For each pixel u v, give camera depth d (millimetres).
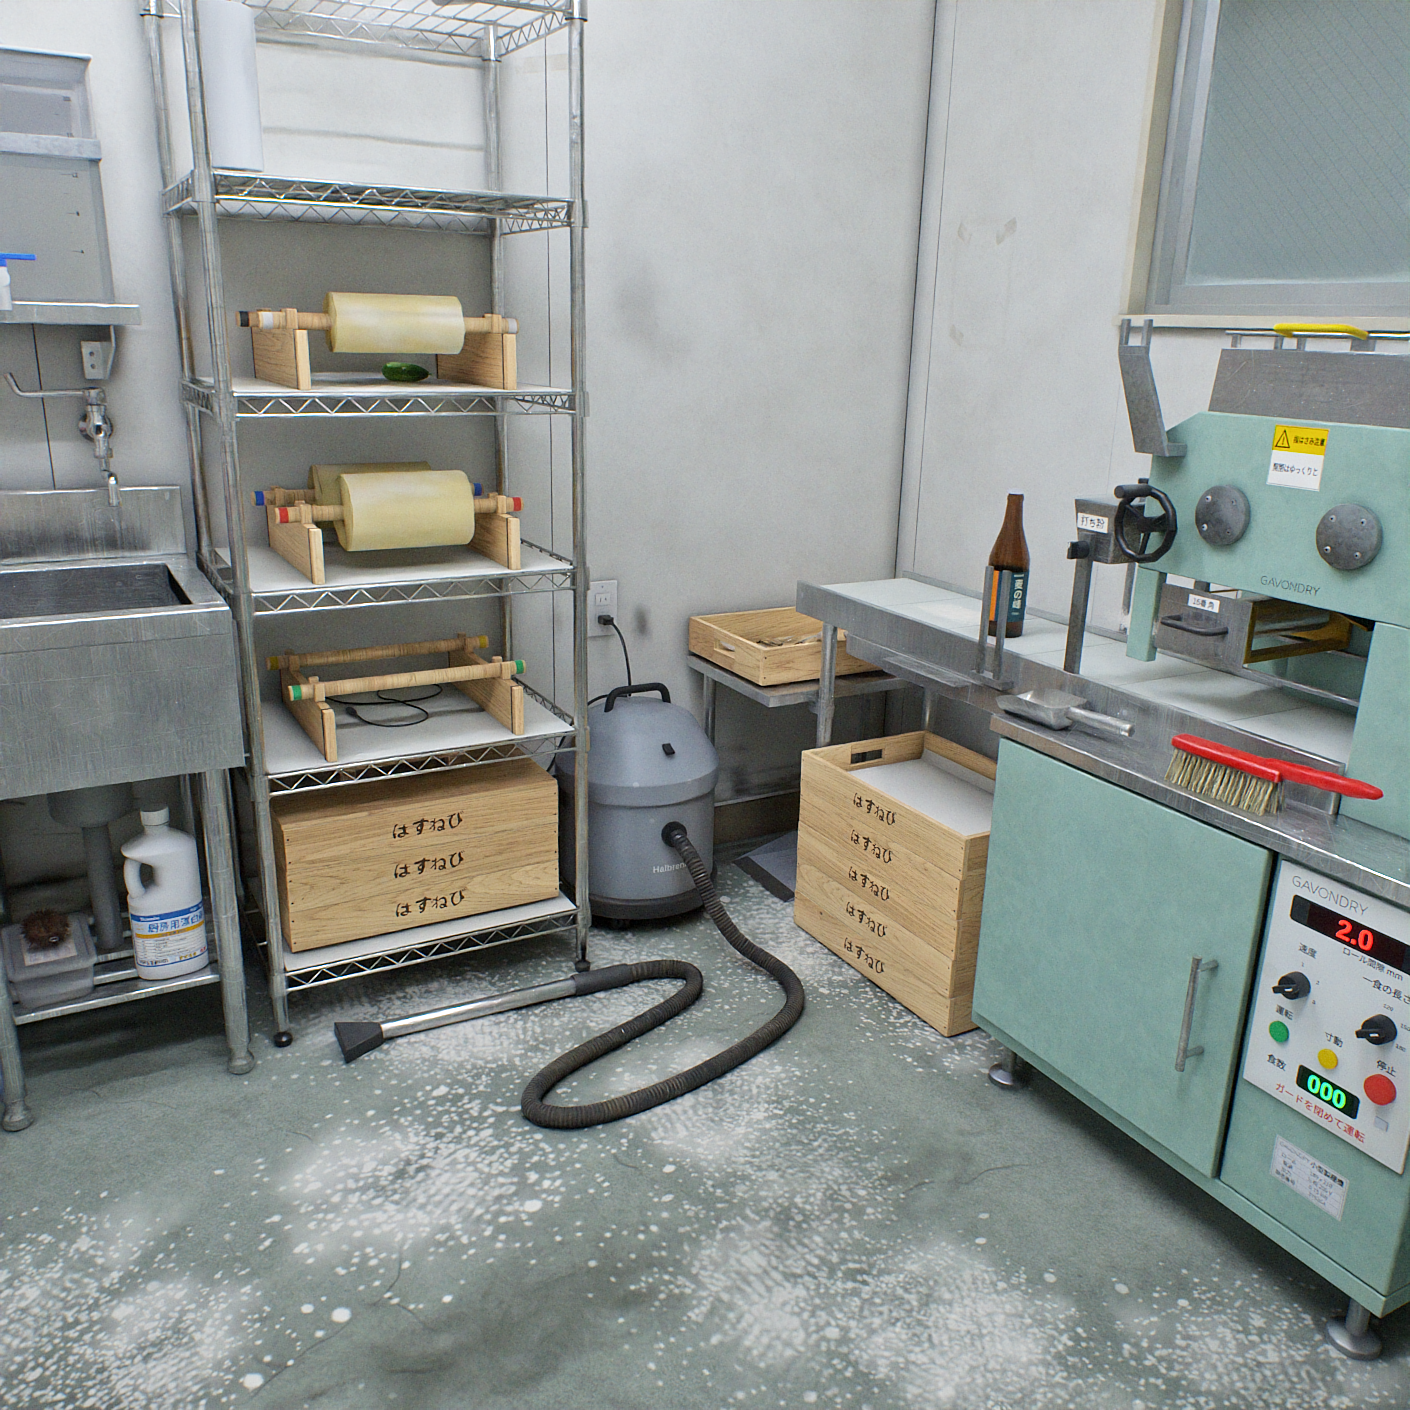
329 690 2087
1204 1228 1754
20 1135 1881
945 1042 2194
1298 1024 1506
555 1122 1919
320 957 2140
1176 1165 1717
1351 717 1762
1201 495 1669
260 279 2163
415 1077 2052
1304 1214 1542
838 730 3094
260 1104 1971
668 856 2495
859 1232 1727
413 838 2190
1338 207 2023
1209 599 1686
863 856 2349
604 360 2517
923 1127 1959
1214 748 1596
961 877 2101
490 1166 1841
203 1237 1685
